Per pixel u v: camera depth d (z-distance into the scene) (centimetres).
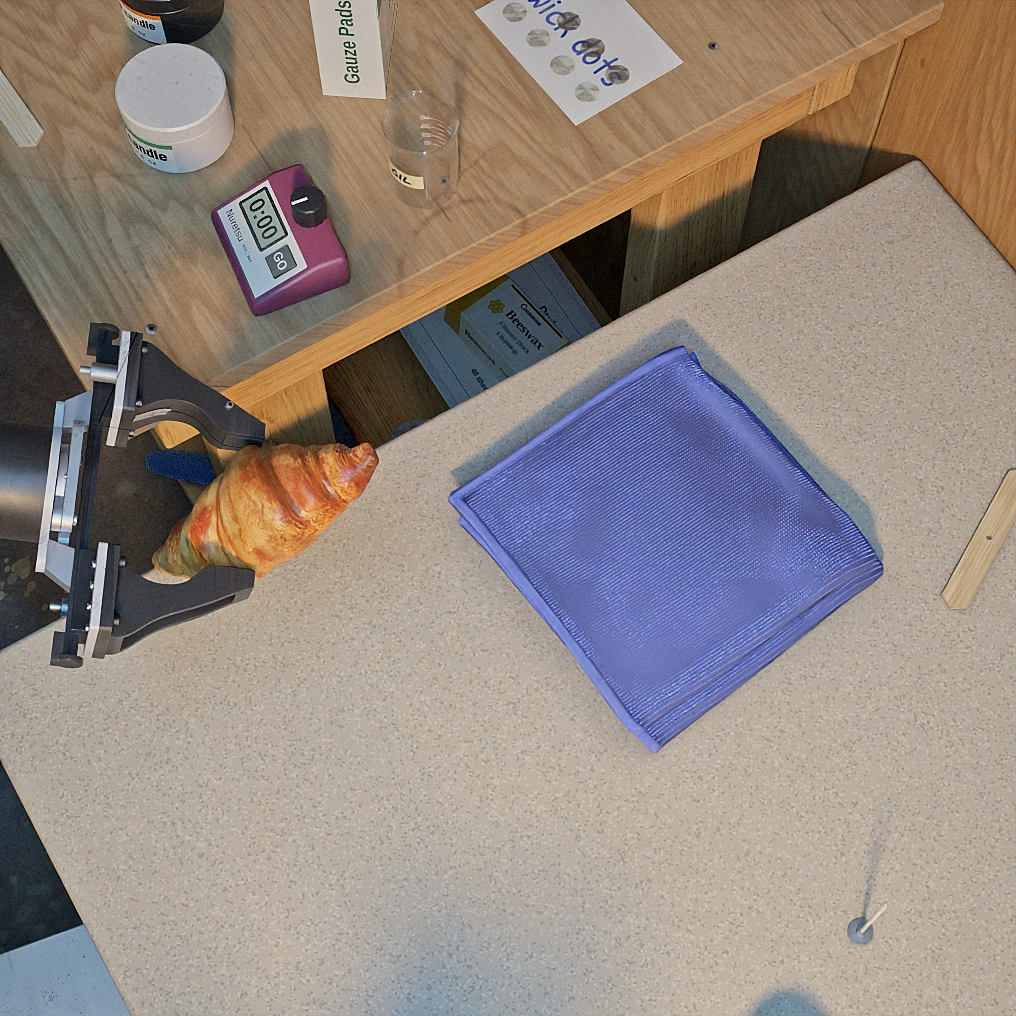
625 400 113.8
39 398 202.2
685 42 111.4
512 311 172.7
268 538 83.2
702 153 118.0
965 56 114.1
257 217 102.9
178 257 104.5
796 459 112.5
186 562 86.3
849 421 115.9
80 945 129.7
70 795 105.0
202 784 105.4
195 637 109.3
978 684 108.3
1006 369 117.6
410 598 110.5
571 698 107.8
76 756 106.0
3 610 191.2
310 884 102.9
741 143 119.9
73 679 108.1
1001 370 117.6
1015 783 105.7
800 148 140.3
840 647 109.3
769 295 119.9
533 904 102.5
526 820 104.6
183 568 86.8
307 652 108.9
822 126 135.3
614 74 110.3
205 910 102.2
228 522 83.6
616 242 187.1
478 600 110.4
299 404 123.8
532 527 109.9
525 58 110.6
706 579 108.5
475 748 106.4
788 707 107.6
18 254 104.5
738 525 110.0
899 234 122.1
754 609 107.5
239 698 107.6
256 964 100.9
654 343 118.3
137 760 105.9
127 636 82.7
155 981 100.5
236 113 108.9
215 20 111.0
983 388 117.0
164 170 106.4
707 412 113.3
